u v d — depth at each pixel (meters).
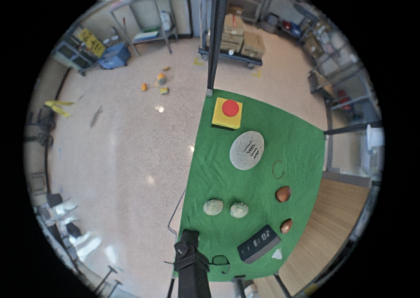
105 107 1.164
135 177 1.130
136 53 1.125
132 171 1.132
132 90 1.173
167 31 0.906
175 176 1.134
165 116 1.158
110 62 0.984
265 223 0.277
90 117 1.158
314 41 0.792
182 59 1.193
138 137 1.148
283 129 0.289
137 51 1.206
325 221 0.348
